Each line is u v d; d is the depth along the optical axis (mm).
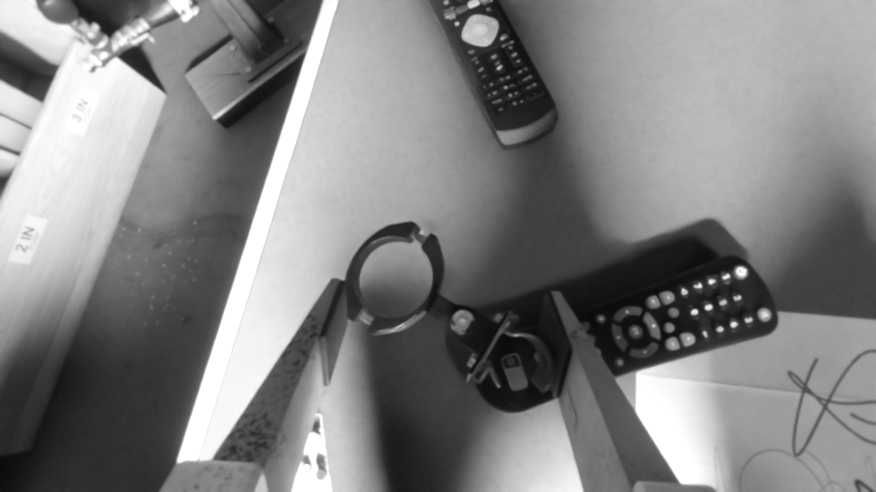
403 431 318
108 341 1244
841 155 320
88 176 1220
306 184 378
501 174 354
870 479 271
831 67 336
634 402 301
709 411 293
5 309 1079
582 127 354
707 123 340
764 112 335
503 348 304
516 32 384
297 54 1309
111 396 1202
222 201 1299
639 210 331
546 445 302
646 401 299
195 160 1347
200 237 1280
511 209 346
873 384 283
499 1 394
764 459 282
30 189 1086
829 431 280
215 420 340
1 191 1353
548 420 306
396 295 343
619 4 376
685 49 357
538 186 347
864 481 271
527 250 336
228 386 345
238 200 1291
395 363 331
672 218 326
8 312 1086
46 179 1117
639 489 91
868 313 293
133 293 1269
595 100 358
